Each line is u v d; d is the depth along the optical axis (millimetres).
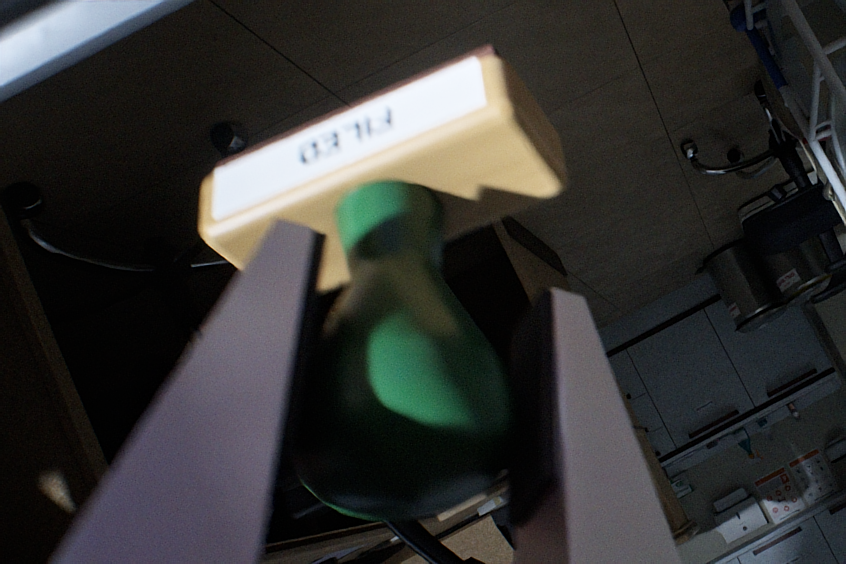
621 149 3181
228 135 1920
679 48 2681
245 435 107
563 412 132
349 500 125
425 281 138
